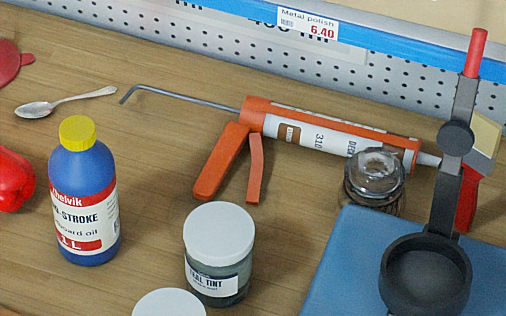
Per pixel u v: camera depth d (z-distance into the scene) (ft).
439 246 5.494
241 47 6.919
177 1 6.834
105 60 6.982
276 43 6.815
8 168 6.178
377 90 6.797
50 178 5.814
